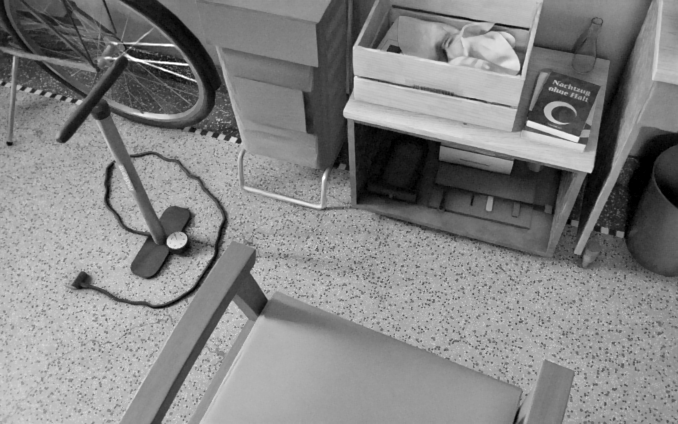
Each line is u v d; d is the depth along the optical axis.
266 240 1.957
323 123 1.784
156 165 2.150
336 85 1.768
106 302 1.847
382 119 1.606
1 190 2.107
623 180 2.028
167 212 2.014
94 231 1.997
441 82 1.510
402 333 1.760
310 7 1.516
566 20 1.672
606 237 1.923
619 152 1.457
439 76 1.497
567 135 1.502
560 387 0.975
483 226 1.879
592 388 1.653
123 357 1.745
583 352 1.711
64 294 1.868
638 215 1.793
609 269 1.858
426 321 1.779
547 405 0.959
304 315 1.253
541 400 0.963
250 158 2.155
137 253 1.928
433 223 1.891
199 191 2.078
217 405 1.162
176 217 2.002
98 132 2.249
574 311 1.783
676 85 1.239
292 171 2.115
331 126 1.830
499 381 1.176
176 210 2.018
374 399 1.148
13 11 1.930
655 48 1.274
